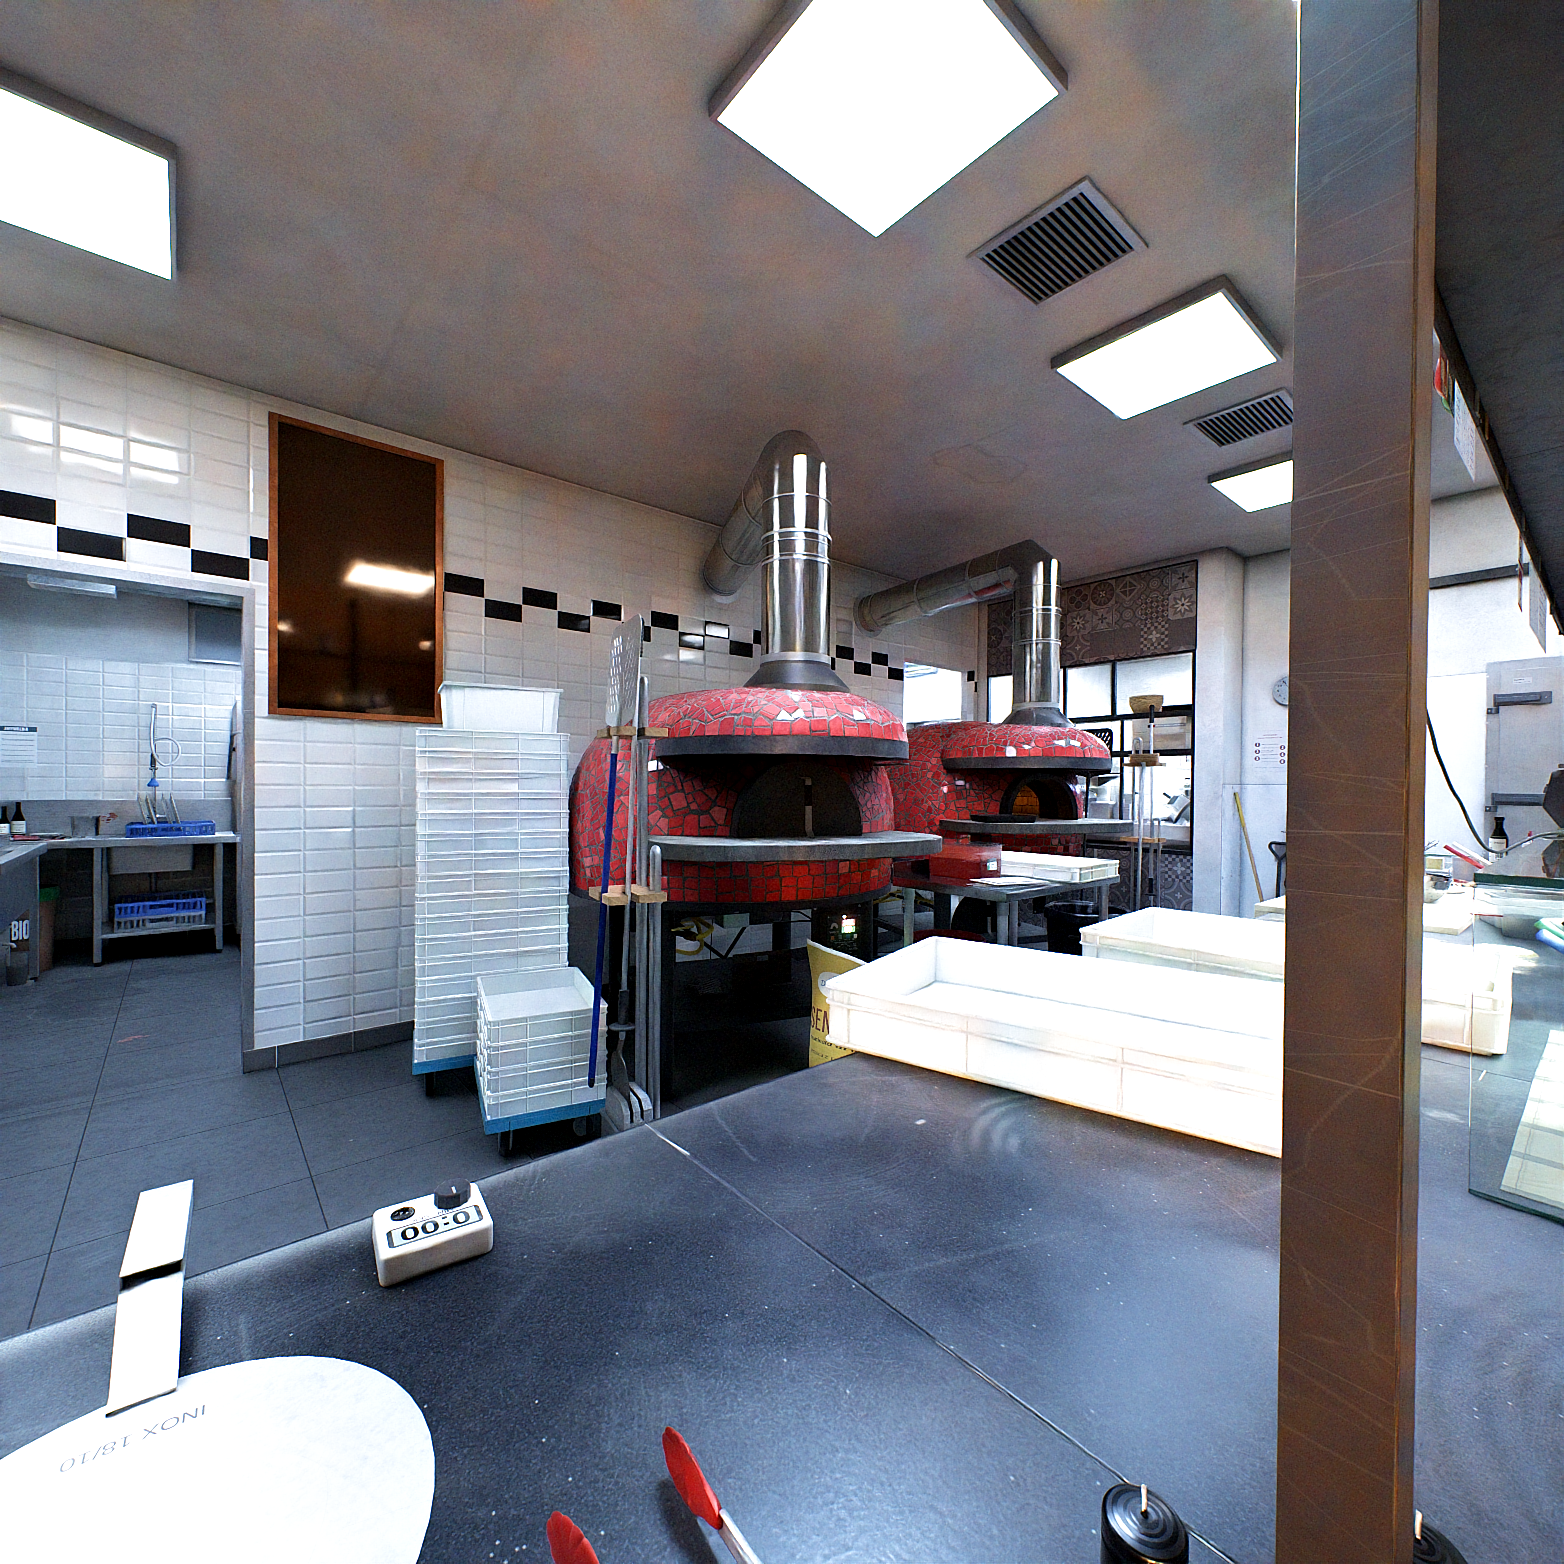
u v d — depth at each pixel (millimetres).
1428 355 236
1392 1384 226
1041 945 5808
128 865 5063
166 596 5133
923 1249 576
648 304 2543
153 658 5586
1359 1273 232
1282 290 2443
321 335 2737
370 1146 2519
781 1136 759
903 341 2742
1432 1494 379
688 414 3298
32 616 5161
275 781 3194
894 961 1187
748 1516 365
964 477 3945
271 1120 2706
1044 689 4276
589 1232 594
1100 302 2512
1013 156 1933
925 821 4432
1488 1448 406
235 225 2197
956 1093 869
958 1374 454
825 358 2856
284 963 3224
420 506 3554
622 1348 472
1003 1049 879
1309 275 243
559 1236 588
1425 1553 302
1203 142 1886
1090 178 2001
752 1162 706
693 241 2246
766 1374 452
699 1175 682
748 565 3937
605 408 3252
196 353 2859
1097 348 2702
